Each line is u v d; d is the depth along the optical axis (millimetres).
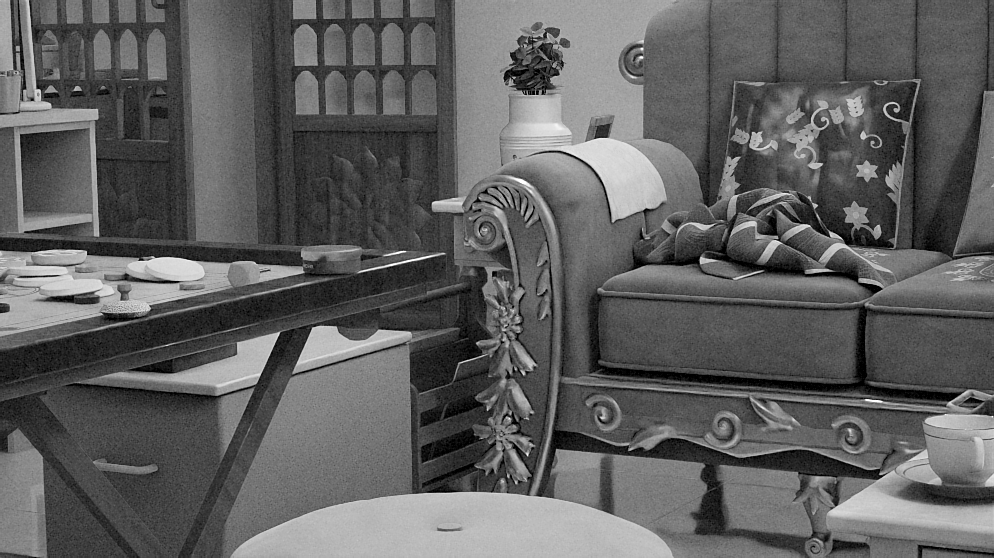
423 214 6216
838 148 4035
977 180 3918
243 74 6689
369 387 3509
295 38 6403
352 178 6279
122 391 3225
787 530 3801
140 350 2162
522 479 3786
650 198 3983
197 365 3294
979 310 3377
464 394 4038
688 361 3632
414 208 6221
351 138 6276
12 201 4495
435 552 1949
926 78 4115
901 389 3452
